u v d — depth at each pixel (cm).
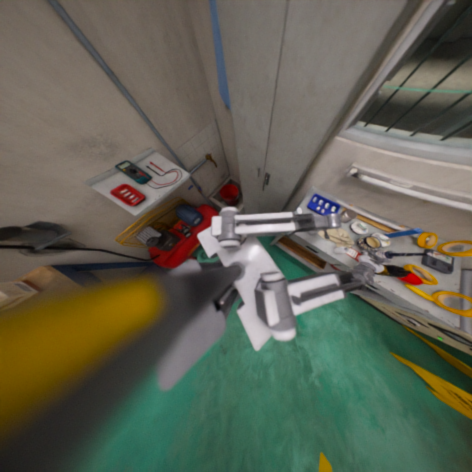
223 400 119.6
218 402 119.3
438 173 67.0
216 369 125.0
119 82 65.4
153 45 71.5
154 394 121.4
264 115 49.9
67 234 73.8
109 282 5.4
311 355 130.1
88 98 64.0
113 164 77.2
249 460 112.6
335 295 43.8
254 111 51.1
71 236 83.2
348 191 93.1
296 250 145.4
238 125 60.5
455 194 68.1
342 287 42.8
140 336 5.0
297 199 132.4
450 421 126.1
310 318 140.1
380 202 88.2
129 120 73.9
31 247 75.1
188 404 119.3
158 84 76.7
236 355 128.0
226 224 43.1
